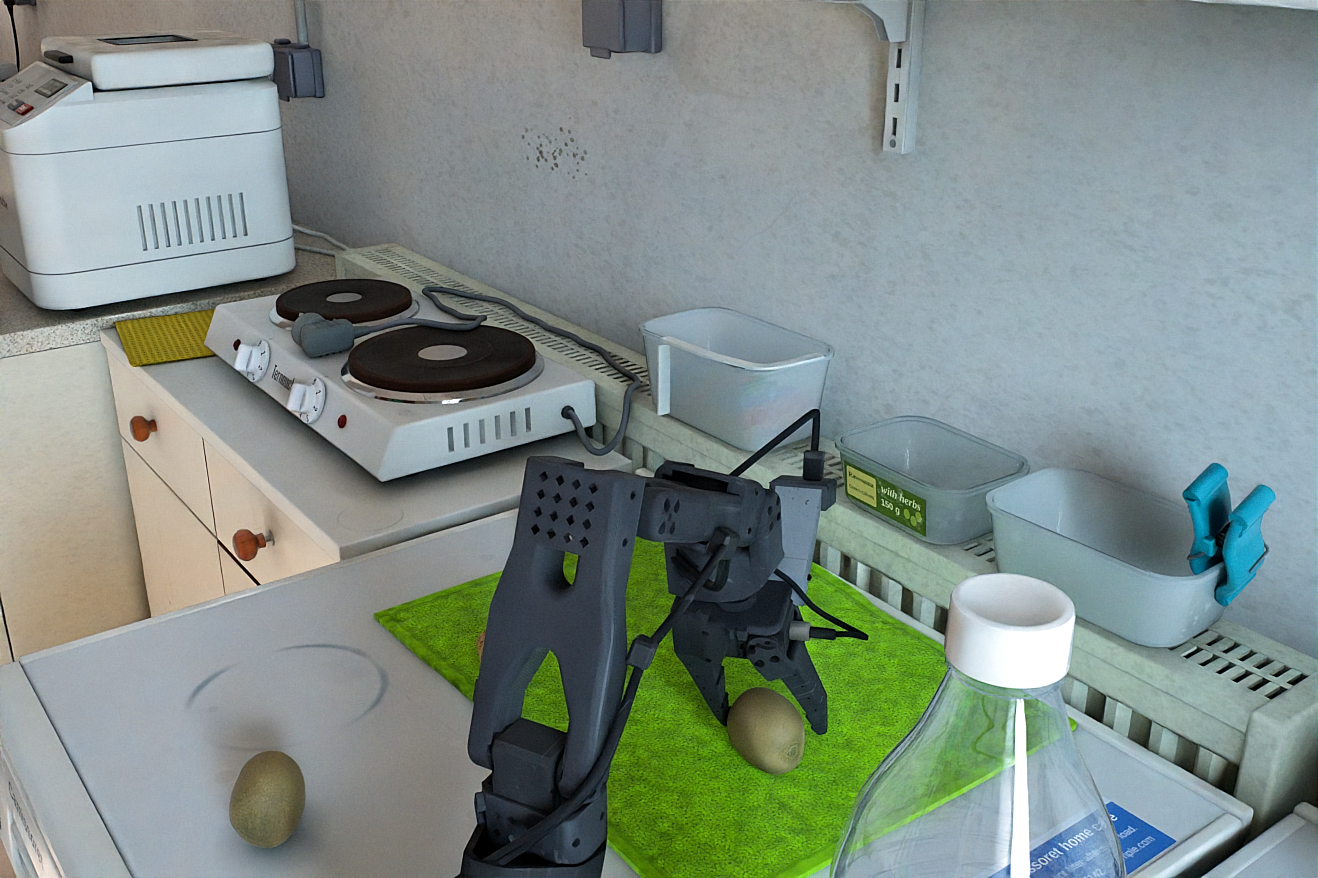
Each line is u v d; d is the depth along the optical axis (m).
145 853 0.719
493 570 1.019
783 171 1.122
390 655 0.906
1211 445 0.849
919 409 1.055
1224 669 0.835
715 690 0.774
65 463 1.618
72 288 1.566
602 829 0.584
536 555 0.561
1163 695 0.798
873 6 0.931
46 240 1.539
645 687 0.862
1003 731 0.816
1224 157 0.797
